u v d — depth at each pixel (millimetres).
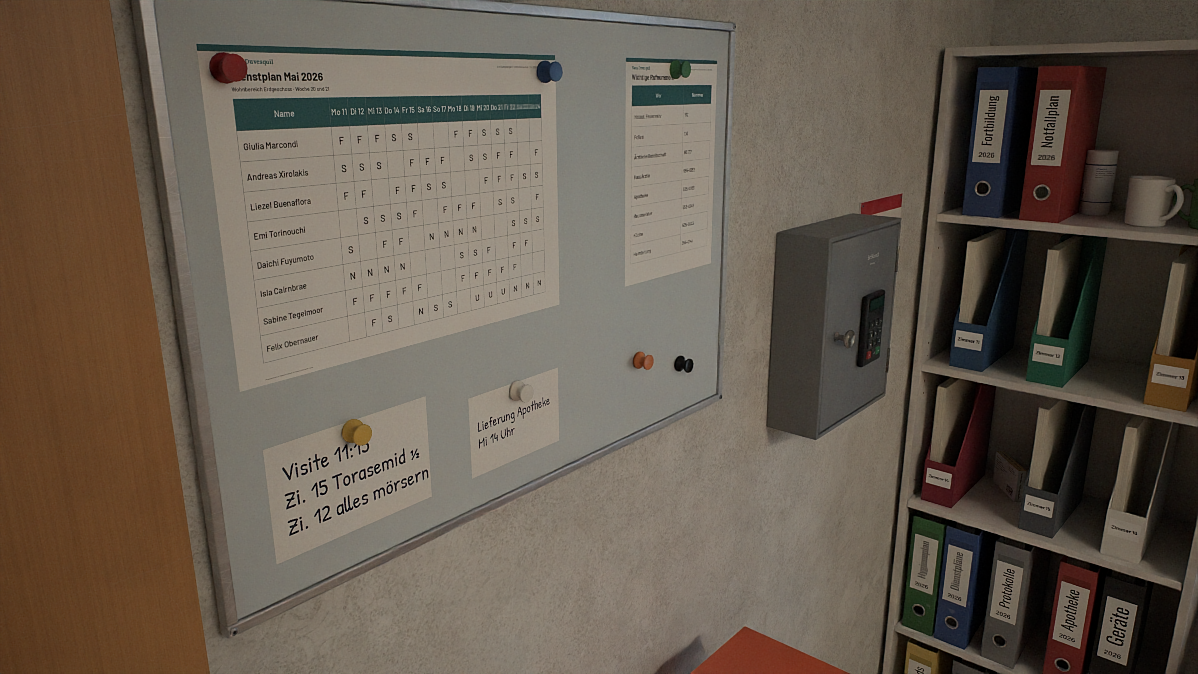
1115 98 1970
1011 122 1853
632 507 1305
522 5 943
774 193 1463
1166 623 2131
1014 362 2074
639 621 1377
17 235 448
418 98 866
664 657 1456
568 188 1056
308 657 900
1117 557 1896
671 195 1218
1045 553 2177
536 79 983
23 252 452
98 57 462
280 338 797
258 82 739
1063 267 1922
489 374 1009
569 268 1083
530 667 1186
